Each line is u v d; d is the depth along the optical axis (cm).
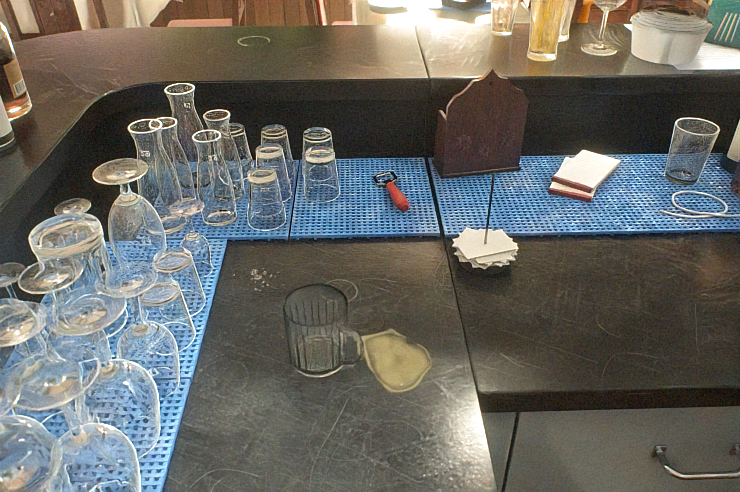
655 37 122.7
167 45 135.5
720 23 132.5
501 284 94.5
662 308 90.0
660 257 100.0
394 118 126.1
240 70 123.0
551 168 122.1
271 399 76.6
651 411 85.0
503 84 110.6
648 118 127.9
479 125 114.0
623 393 78.3
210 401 76.3
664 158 125.4
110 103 114.7
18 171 90.0
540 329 86.5
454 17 270.7
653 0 345.8
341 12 477.7
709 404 80.0
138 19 307.6
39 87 116.0
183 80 118.7
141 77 120.0
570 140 130.1
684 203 111.6
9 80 101.5
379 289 93.6
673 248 102.0
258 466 68.9
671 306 90.4
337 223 106.5
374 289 93.6
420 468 68.7
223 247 100.9
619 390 78.0
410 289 93.6
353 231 104.6
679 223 106.3
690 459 91.4
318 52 131.6
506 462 91.1
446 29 144.4
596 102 125.5
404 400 76.4
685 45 122.2
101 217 109.8
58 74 121.4
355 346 83.9
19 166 91.2
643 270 97.3
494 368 80.7
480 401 78.3
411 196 113.6
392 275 96.3
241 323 87.6
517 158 119.9
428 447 70.9
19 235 90.2
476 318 88.4
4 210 82.3
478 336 85.4
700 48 133.1
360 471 68.4
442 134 115.9
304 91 119.9
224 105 123.4
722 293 92.7
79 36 140.6
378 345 84.0
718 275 96.2
